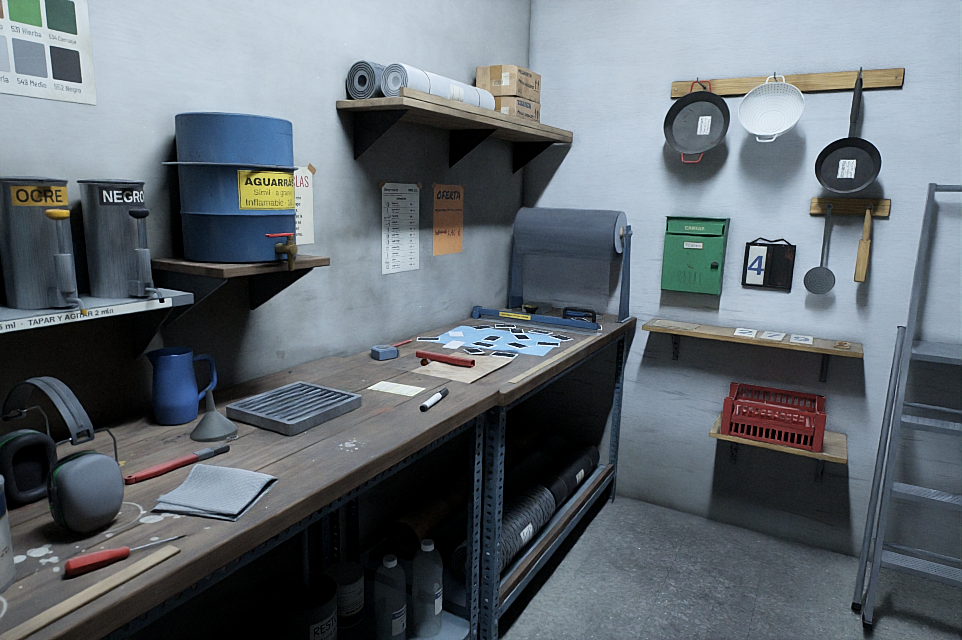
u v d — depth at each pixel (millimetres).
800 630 2024
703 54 2424
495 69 2305
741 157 2417
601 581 2253
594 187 2724
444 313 2415
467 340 2189
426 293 2289
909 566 1961
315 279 1782
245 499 968
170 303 1205
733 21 2355
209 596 1590
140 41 1266
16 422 1152
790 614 2101
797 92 2173
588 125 2693
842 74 2199
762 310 2469
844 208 2261
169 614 1492
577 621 2038
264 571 1747
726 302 2531
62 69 1146
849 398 2367
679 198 2555
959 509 1925
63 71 1148
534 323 2462
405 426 1323
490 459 1715
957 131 2081
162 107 1323
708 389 2623
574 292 2578
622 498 2878
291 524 990
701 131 2383
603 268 2499
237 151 1243
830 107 2246
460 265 2477
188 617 1541
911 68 2114
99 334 1265
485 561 1782
